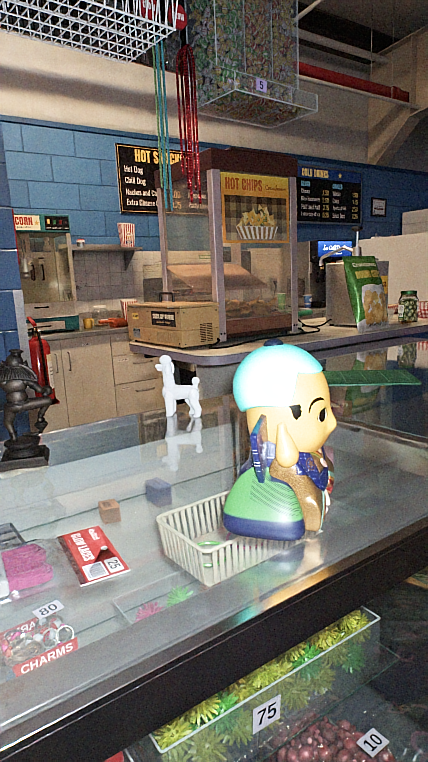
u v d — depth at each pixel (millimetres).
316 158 5490
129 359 3887
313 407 516
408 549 508
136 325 1927
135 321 1929
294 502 504
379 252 4767
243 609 413
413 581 1318
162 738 623
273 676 706
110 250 4156
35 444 757
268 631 406
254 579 455
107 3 1298
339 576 448
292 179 1876
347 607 463
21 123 3779
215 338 1741
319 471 544
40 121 3843
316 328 2140
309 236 5607
